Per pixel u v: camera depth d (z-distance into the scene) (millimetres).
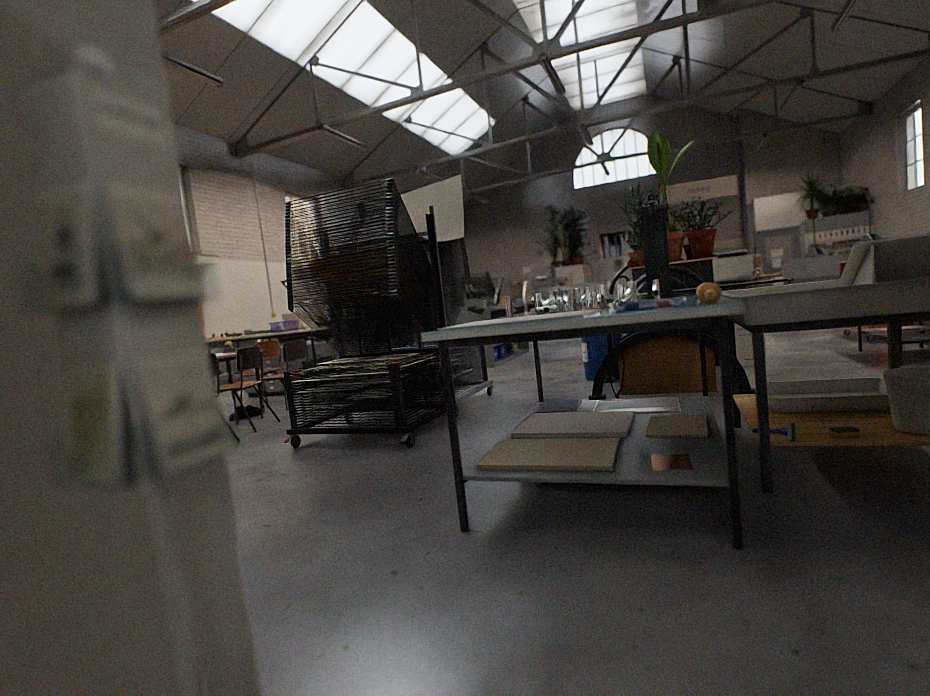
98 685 877
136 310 661
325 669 1466
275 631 1677
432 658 1461
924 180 10644
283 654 1554
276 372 6764
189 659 747
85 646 862
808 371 4902
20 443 798
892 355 2999
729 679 1263
